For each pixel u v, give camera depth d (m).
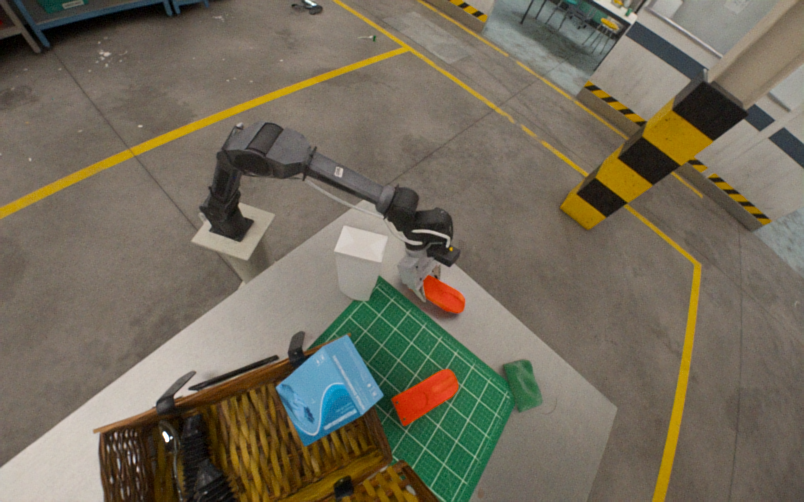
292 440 0.504
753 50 1.201
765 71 1.211
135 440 0.429
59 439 0.424
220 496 0.341
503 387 0.642
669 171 1.660
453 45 3.409
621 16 3.572
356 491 0.382
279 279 0.655
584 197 2.135
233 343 0.568
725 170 2.888
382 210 0.530
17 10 1.962
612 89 3.203
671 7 4.459
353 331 0.632
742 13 4.207
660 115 1.612
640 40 2.767
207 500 0.333
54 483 0.395
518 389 0.623
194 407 0.471
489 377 0.647
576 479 0.577
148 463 0.435
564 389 0.675
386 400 0.577
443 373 0.596
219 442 0.478
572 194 2.271
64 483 0.398
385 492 0.355
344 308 0.656
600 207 2.095
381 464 0.427
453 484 0.527
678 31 2.523
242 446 0.480
